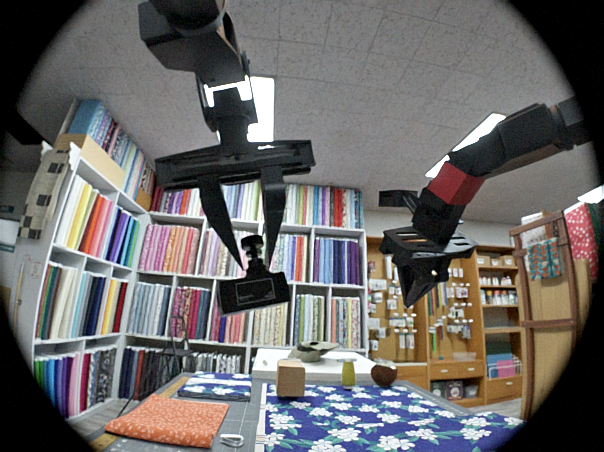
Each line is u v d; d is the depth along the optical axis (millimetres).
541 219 1614
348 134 2532
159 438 460
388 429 497
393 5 1355
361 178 3344
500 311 3830
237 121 256
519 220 4380
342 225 3434
